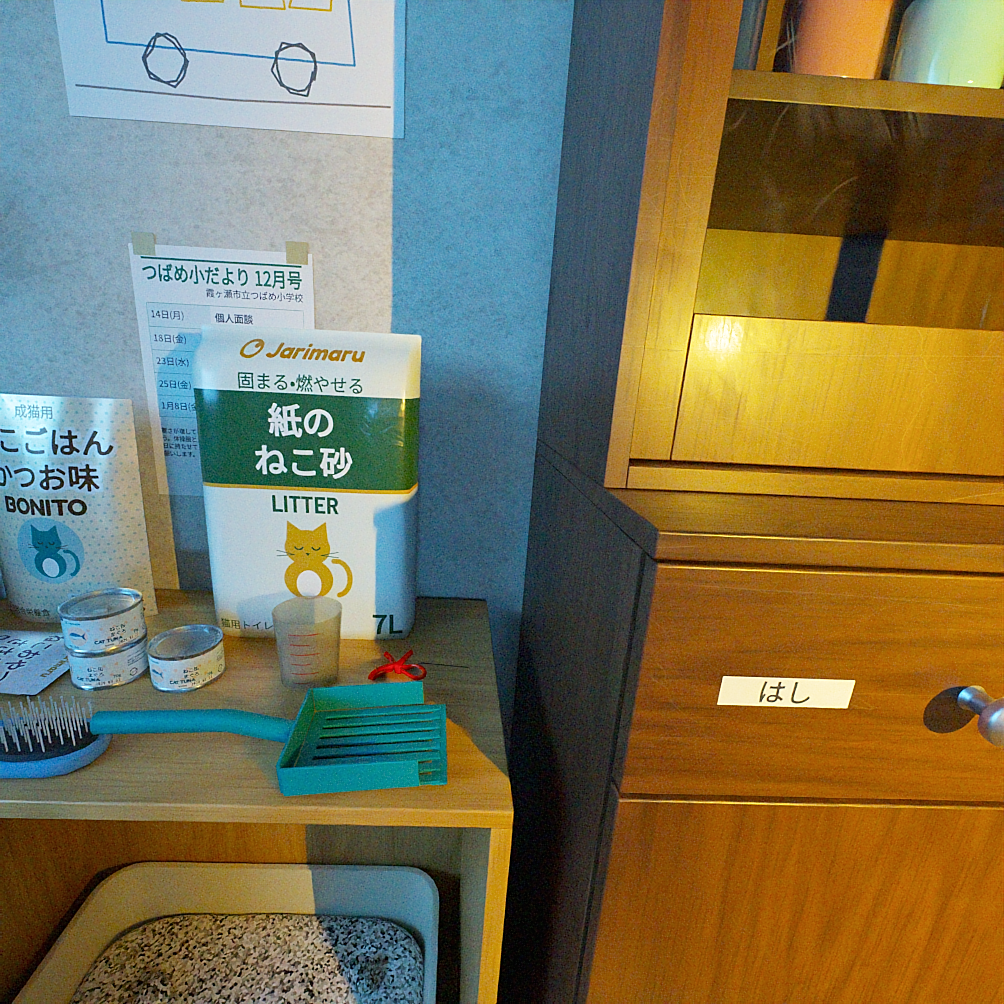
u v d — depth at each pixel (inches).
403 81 21.47
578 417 16.90
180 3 20.56
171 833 31.53
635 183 12.18
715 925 13.05
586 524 15.33
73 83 21.22
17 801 13.87
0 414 21.04
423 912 31.79
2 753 14.64
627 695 11.50
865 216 20.21
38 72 21.15
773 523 11.01
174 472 25.86
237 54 21.08
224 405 19.81
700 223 12.68
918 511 12.97
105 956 29.19
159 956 29.38
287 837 31.83
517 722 28.01
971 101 12.69
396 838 32.05
